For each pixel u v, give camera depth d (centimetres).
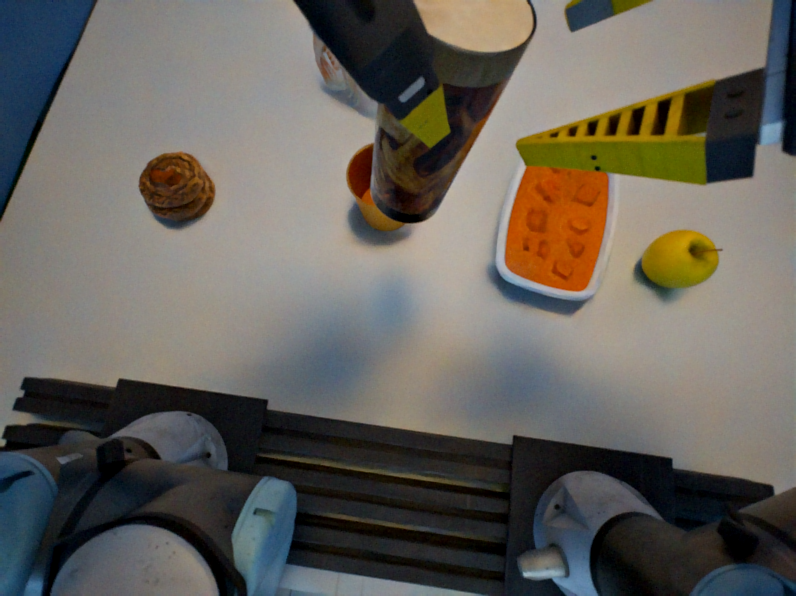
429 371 47.7
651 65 59.7
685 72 59.4
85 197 53.5
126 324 49.0
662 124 14.2
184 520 20.2
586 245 48.9
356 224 52.7
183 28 61.1
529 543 38.8
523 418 46.3
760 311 49.8
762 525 24.7
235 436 41.3
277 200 53.5
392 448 42.2
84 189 53.8
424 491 40.5
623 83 58.8
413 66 11.1
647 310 49.8
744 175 12.0
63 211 52.9
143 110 57.2
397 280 50.6
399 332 48.9
